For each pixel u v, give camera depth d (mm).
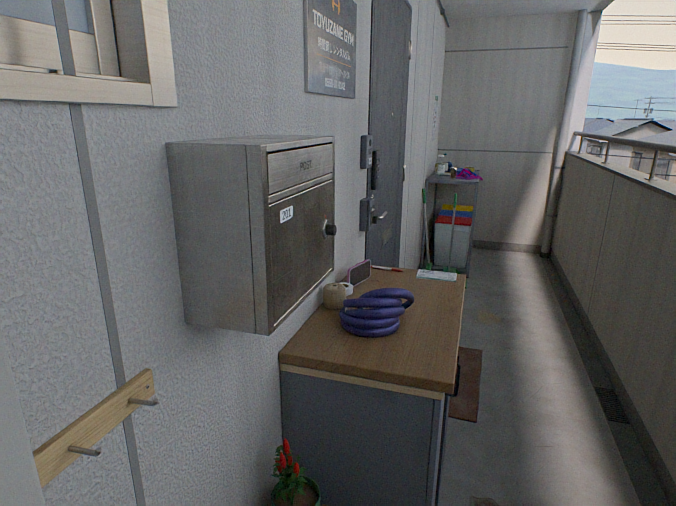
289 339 1216
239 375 957
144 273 644
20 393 479
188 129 708
